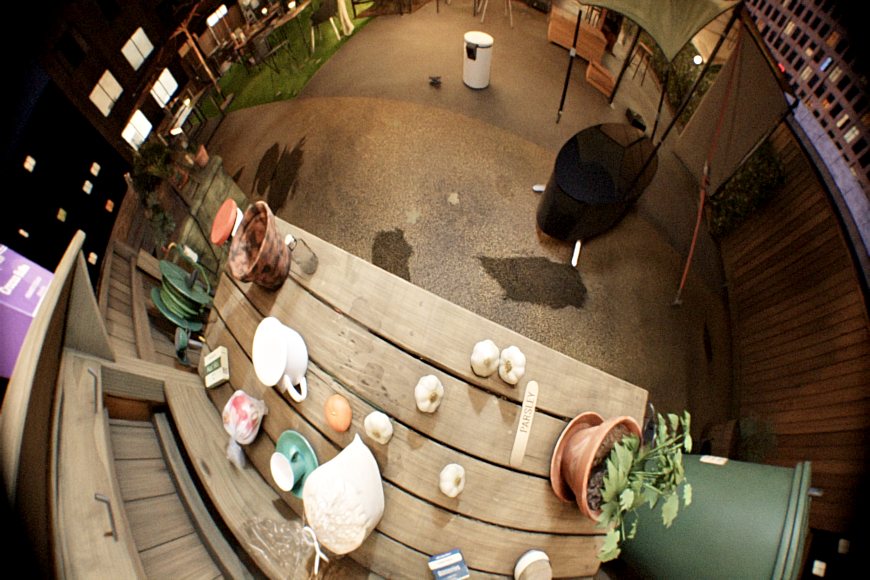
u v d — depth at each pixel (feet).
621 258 4.395
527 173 5.046
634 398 1.132
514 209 4.774
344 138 5.641
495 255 4.502
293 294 1.449
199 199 2.948
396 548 0.983
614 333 3.937
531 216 4.721
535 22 8.522
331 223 4.867
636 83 7.490
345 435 1.198
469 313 1.374
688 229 4.622
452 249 4.565
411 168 5.157
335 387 1.278
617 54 8.621
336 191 5.111
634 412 1.103
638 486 0.453
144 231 6.931
